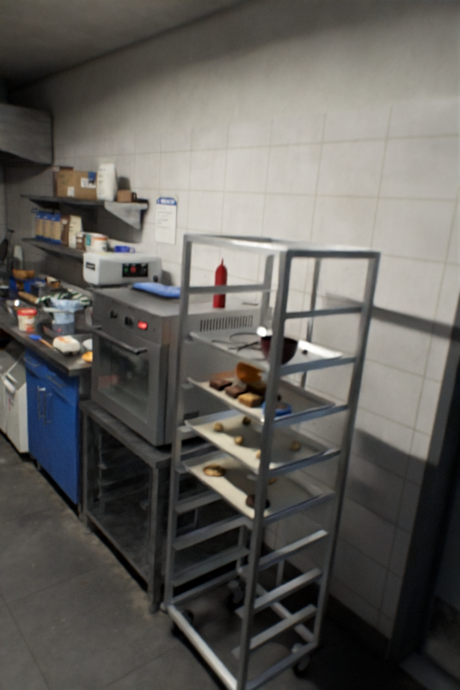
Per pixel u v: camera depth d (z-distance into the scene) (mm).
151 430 2060
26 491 3036
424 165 1711
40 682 1853
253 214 2374
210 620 2194
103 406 2386
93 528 2745
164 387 2001
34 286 4105
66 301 3134
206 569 2105
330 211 2031
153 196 3012
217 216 2577
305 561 2364
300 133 2105
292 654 1880
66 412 2666
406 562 1939
